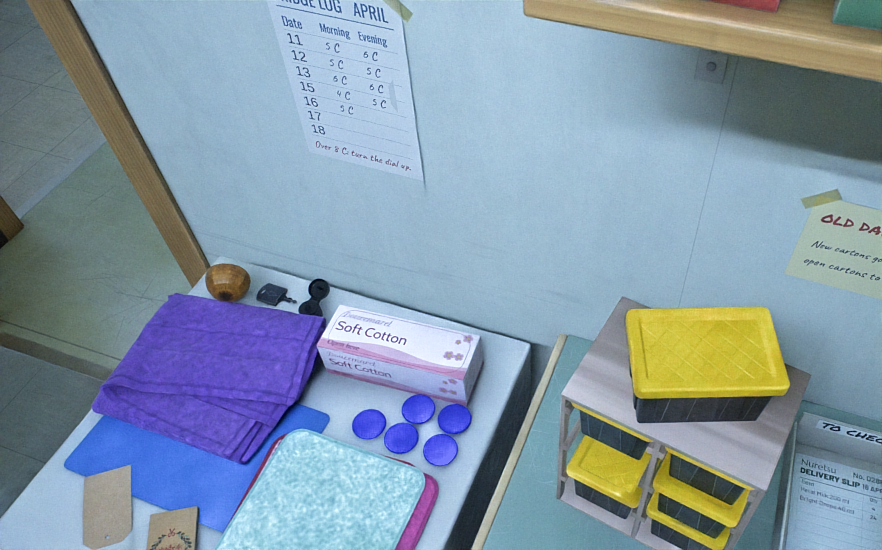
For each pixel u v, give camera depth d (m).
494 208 0.827
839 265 0.716
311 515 0.782
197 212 1.046
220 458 0.831
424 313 0.965
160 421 0.836
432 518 0.788
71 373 1.872
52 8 0.810
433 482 0.810
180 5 0.756
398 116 0.767
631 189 0.736
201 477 0.816
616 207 0.762
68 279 2.069
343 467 0.816
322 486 0.802
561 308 0.924
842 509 0.787
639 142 0.689
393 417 0.866
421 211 0.874
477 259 0.907
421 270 0.966
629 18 0.373
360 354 0.851
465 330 0.945
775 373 0.564
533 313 0.953
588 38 0.625
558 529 0.780
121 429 0.855
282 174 0.912
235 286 0.943
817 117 0.608
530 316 0.960
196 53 0.802
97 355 1.906
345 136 0.816
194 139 0.919
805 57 0.357
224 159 0.929
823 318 0.781
